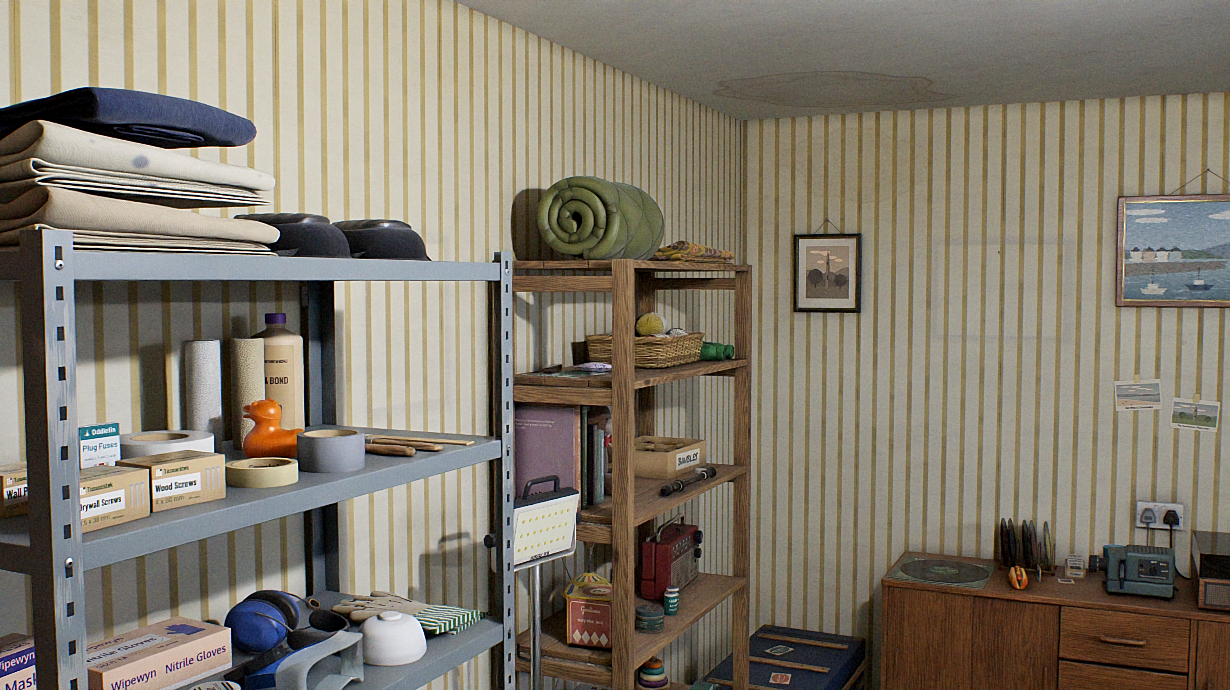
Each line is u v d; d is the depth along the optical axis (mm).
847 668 3811
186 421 1781
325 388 2047
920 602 3636
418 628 1706
